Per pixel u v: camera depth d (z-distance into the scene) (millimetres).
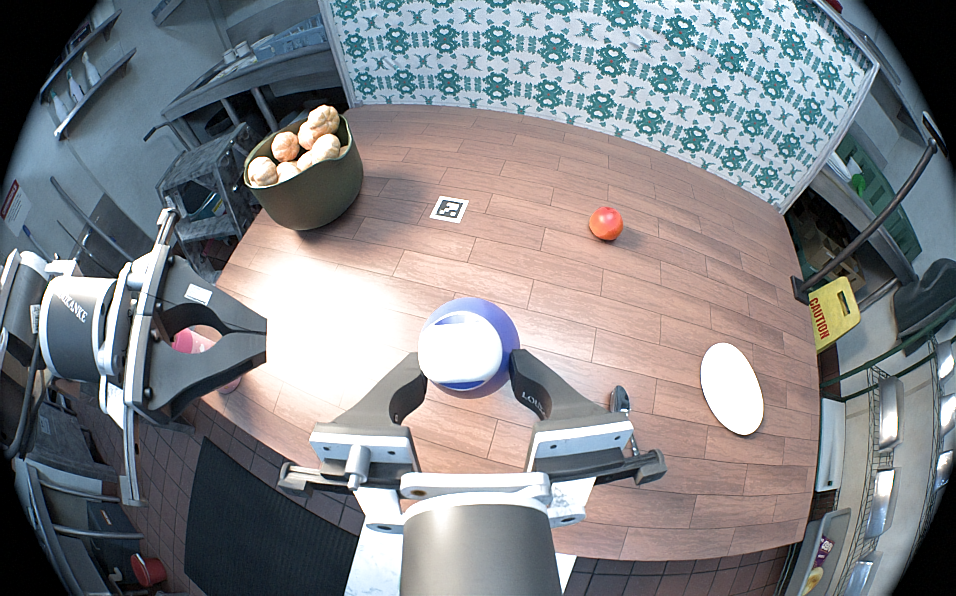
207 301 119
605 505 328
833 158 463
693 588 719
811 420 335
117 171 687
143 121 719
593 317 433
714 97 414
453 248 485
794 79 249
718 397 368
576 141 604
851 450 622
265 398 389
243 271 485
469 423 379
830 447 679
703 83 400
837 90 176
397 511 103
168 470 906
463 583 64
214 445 986
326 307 448
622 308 438
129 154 727
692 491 323
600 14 363
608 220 448
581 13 374
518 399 173
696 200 538
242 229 797
